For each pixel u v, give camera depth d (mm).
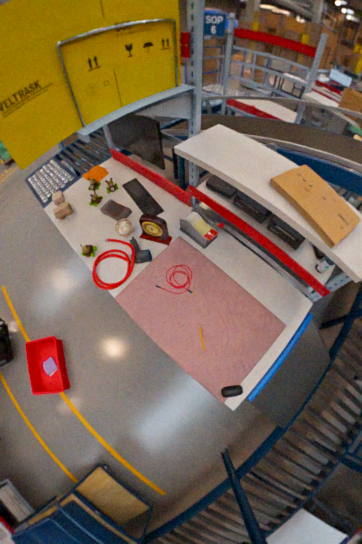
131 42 350
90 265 1223
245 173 740
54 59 257
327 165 905
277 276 1200
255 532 469
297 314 1116
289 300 1146
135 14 262
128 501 1158
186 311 1125
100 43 298
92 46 293
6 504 640
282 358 1030
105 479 1241
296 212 674
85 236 1303
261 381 993
